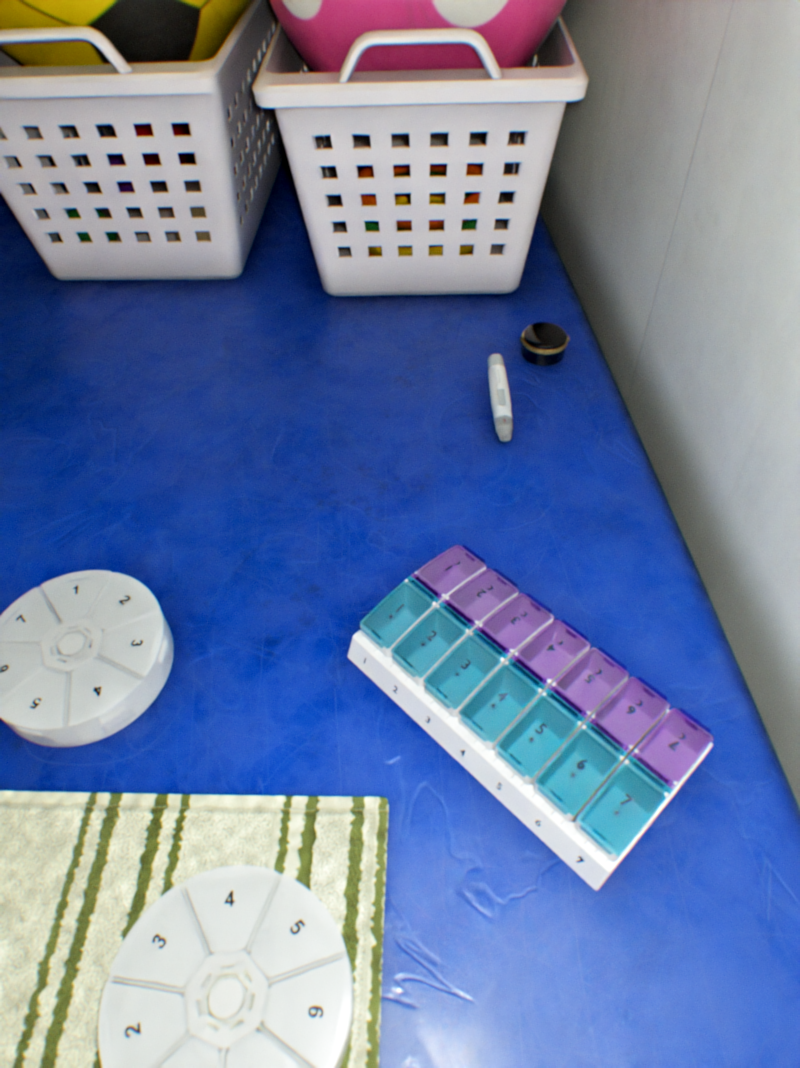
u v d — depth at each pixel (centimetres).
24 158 72.1
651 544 57.8
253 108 81.3
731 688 49.7
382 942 39.8
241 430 67.3
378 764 46.8
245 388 71.2
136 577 56.8
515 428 66.6
